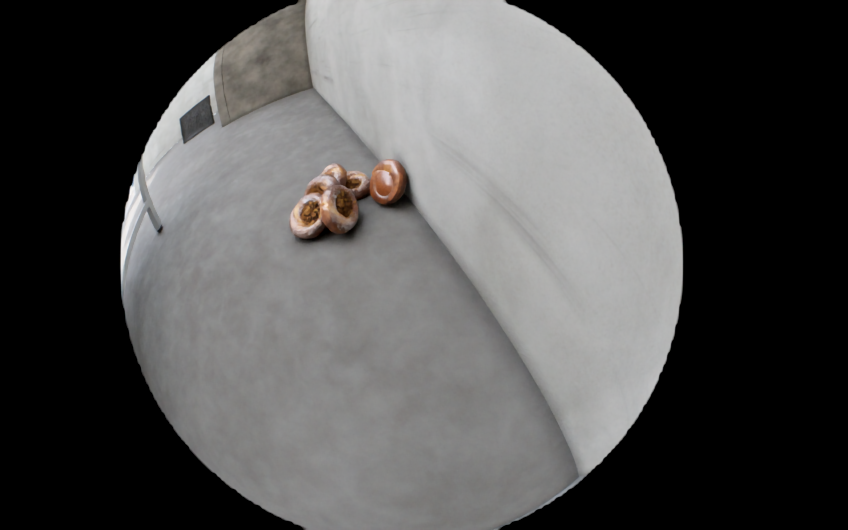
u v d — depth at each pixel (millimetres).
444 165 407
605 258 173
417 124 430
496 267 376
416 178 543
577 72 101
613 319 173
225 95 1435
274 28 1039
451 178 404
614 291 168
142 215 509
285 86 1755
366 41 434
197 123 1993
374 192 620
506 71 182
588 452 183
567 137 164
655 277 108
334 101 1111
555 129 173
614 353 172
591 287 200
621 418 131
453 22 184
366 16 346
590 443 187
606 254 170
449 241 508
